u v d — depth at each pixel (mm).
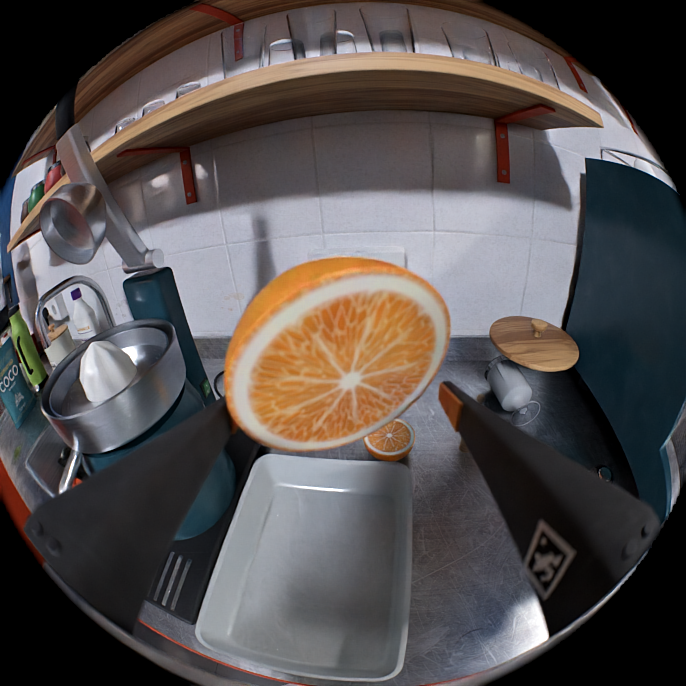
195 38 270
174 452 59
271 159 454
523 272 497
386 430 424
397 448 393
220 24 243
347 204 486
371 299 76
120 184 486
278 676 139
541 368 344
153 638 488
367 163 442
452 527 308
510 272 503
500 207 443
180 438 65
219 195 497
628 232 254
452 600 221
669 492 101
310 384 87
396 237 506
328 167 453
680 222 92
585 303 417
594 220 345
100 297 554
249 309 75
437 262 518
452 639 173
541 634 117
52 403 199
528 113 248
